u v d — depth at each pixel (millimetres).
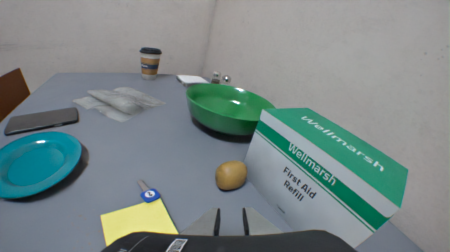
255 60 572
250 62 596
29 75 534
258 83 569
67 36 553
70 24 537
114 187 211
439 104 182
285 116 244
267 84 534
